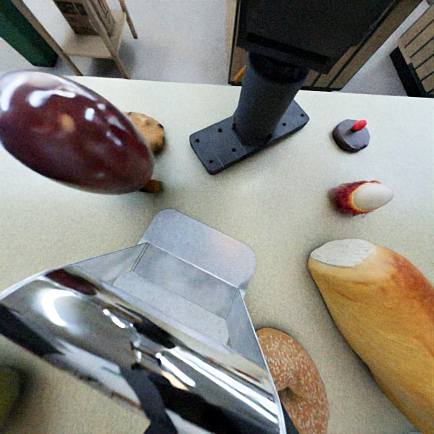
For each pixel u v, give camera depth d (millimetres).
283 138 157
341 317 99
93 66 1306
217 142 137
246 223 130
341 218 138
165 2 1610
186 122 153
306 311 116
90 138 55
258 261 123
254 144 136
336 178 149
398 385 77
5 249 111
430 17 1326
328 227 135
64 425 89
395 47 1714
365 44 980
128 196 128
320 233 133
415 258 133
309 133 161
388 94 1500
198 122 154
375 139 166
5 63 1243
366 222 139
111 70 1309
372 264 81
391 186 151
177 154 142
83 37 1143
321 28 53
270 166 147
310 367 87
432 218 145
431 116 182
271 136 134
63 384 94
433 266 133
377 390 106
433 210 148
